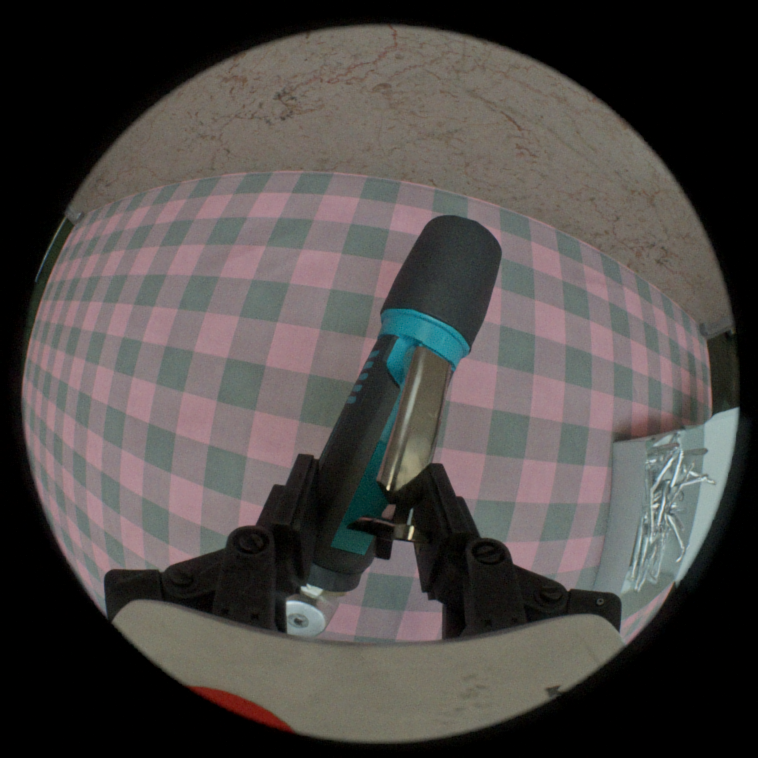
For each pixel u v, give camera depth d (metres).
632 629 0.194
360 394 0.124
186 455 0.223
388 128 0.209
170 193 0.272
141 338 0.238
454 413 0.242
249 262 0.256
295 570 0.071
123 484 0.211
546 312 0.263
